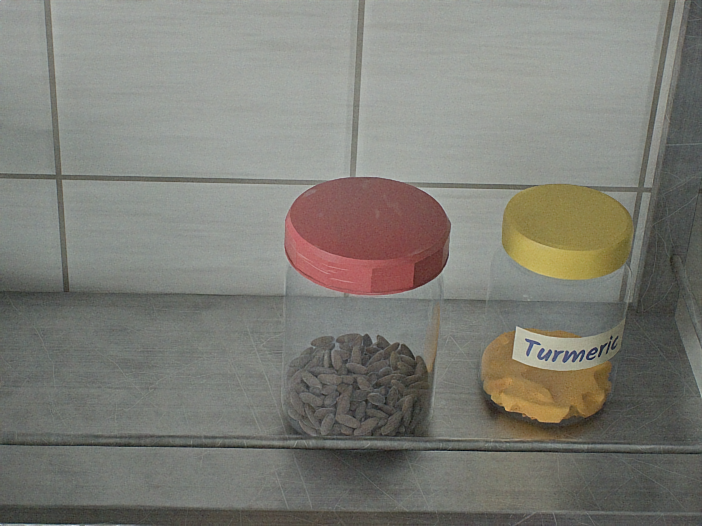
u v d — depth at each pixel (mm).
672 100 786
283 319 837
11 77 779
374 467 742
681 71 775
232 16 764
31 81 780
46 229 829
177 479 729
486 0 764
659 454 759
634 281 859
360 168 814
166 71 780
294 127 799
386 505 721
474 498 728
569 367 750
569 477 743
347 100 792
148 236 833
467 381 800
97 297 846
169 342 816
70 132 797
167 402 775
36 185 814
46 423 758
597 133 807
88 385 784
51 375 789
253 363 804
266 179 816
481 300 859
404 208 723
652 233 828
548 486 737
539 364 750
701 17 759
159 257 841
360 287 695
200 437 697
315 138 803
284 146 805
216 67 779
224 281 851
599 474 745
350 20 768
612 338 753
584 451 706
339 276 694
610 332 748
